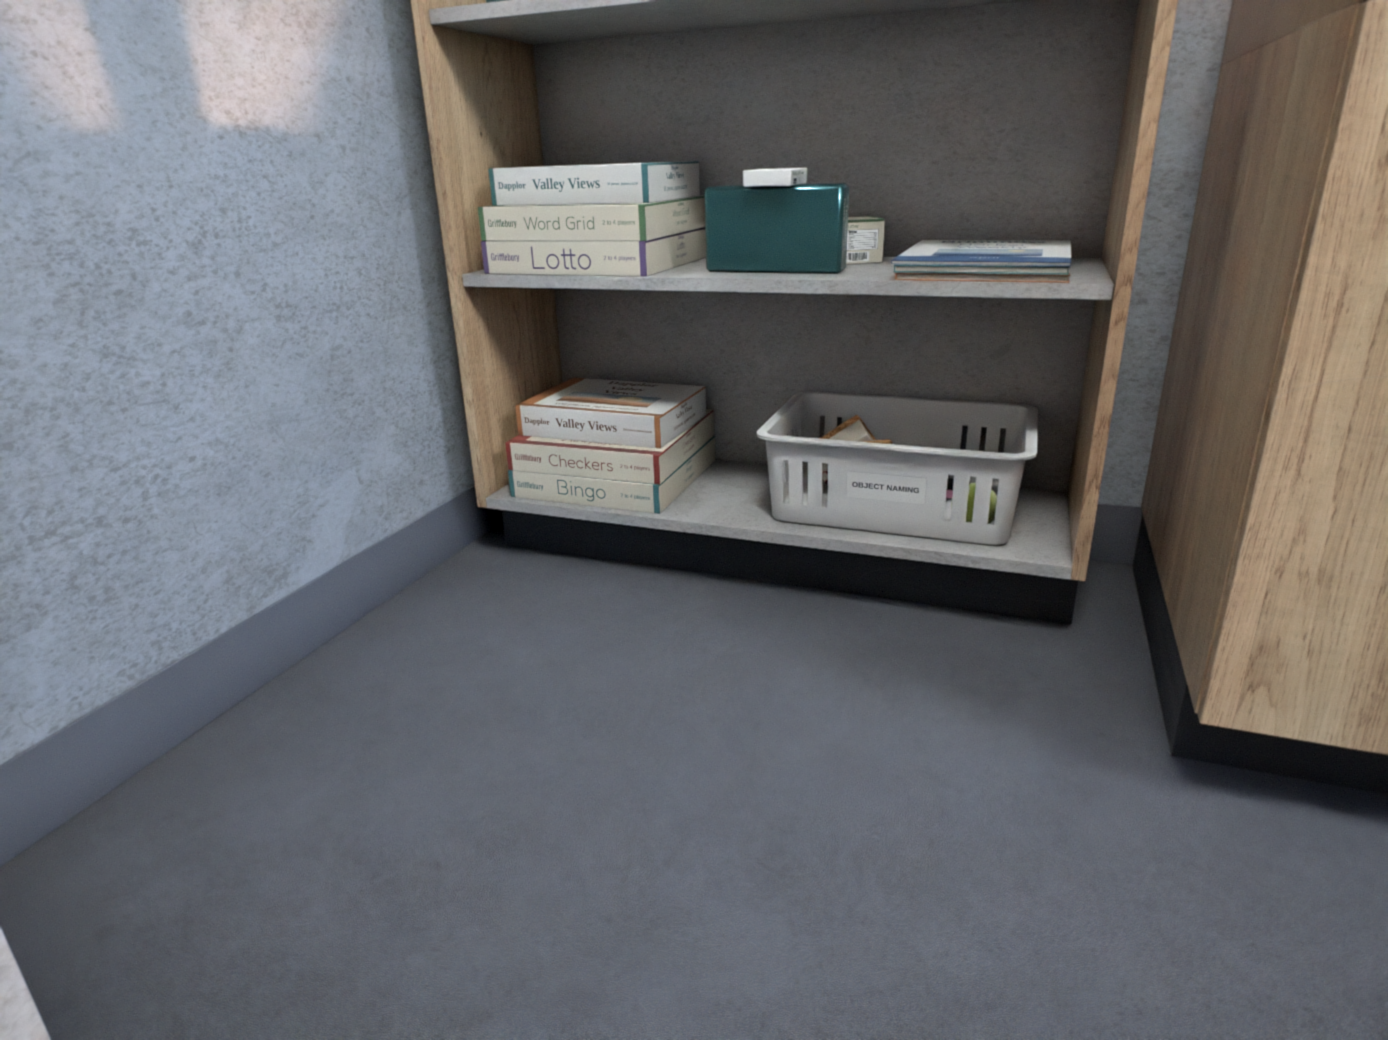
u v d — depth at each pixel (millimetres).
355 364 1259
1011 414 1365
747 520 1328
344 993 722
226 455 1069
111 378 923
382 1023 696
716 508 1377
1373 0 619
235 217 1044
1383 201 658
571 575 1439
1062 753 977
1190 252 1196
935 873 821
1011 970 722
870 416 1445
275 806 938
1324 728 815
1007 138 1245
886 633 1233
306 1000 717
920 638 1218
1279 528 766
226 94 1014
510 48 1381
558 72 1441
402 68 1283
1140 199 967
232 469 1079
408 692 1134
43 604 882
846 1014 690
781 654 1190
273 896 821
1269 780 925
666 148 1423
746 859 845
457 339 1358
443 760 1001
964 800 912
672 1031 681
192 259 997
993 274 1063
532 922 783
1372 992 693
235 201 1041
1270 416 738
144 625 990
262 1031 693
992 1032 672
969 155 1270
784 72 1318
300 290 1149
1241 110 980
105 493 930
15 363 833
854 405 1449
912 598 1314
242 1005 715
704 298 1494
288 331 1138
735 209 1199
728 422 1563
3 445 831
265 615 1148
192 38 967
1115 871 817
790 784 944
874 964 731
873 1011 691
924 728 1028
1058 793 917
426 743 1032
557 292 1590
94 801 953
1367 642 774
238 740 1049
